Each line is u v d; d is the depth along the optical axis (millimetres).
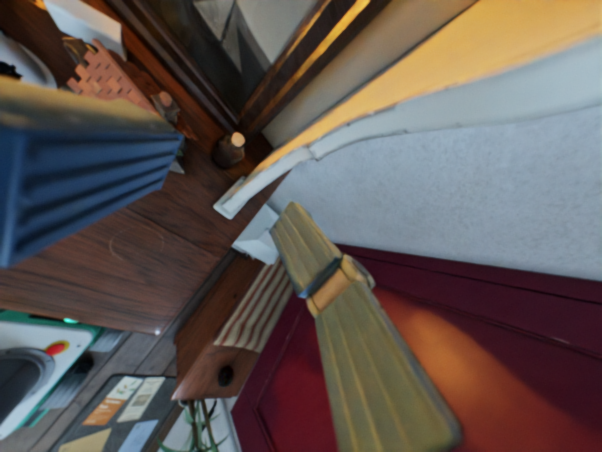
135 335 884
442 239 381
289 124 279
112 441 835
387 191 343
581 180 189
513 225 272
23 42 154
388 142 260
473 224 308
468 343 326
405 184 308
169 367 991
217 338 737
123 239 203
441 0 121
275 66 185
